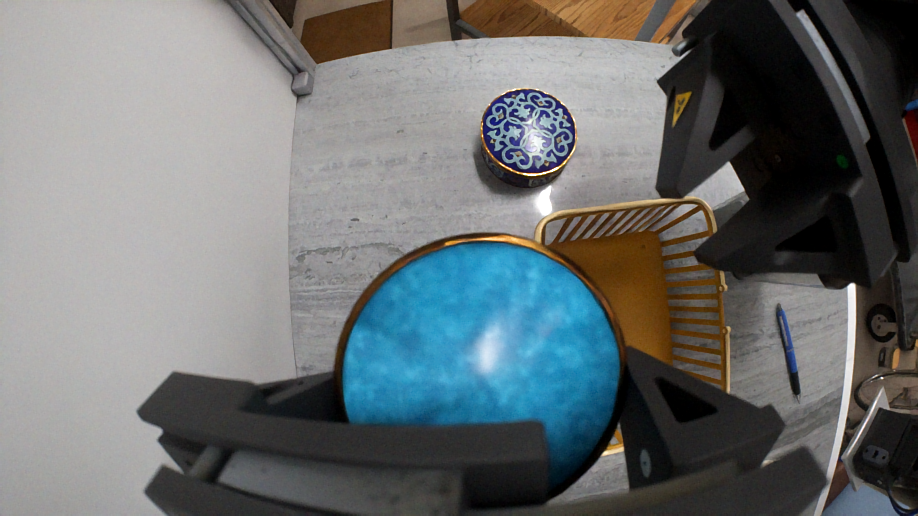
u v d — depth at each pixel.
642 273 0.287
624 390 0.086
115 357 0.110
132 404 0.114
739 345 0.274
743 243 0.077
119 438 0.098
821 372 0.256
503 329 0.088
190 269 0.179
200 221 0.192
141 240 0.138
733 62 0.071
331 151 0.321
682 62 0.090
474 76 0.319
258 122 0.261
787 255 0.070
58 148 0.078
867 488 0.353
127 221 0.128
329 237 0.312
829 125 0.051
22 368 0.054
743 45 0.066
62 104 0.076
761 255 0.074
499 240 0.092
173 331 0.158
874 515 0.267
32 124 0.061
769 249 0.072
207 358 0.184
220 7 0.184
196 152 0.185
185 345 0.166
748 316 0.276
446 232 0.305
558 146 0.266
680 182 0.082
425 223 0.307
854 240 0.052
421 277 0.090
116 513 0.076
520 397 0.085
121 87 0.112
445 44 0.326
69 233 0.089
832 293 0.266
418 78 0.323
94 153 0.102
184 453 0.053
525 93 0.274
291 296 0.309
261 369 0.245
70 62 0.074
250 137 0.250
